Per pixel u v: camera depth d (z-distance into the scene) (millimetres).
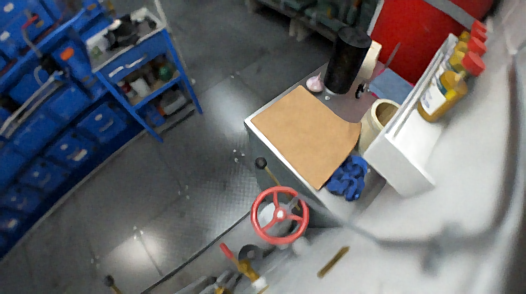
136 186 1365
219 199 1324
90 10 781
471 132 197
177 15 2549
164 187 1364
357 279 191
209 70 1913
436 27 464
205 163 1450
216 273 1087
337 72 540
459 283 74
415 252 144
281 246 540
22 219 990
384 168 274
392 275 145
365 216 369
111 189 1348
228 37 2176
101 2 812
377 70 677
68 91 867
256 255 868
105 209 1269
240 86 1794
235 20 2365
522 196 61
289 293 313
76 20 721
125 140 1575
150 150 1509
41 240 1082
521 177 67
